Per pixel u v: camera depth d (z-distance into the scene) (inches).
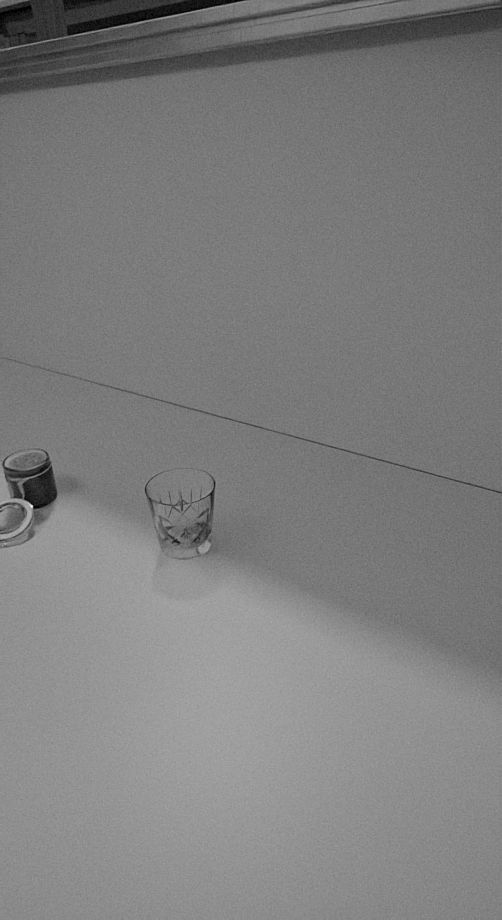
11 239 48.94
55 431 41.88
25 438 41.11
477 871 16.10
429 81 26.58
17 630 24.89
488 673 21.84
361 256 31.72
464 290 29.28
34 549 29.81
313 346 35.76
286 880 16.12
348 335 34.07
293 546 29.05
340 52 28.29
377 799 17.95
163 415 43.44
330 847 16.81
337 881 16.04
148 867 16.57
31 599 26.54
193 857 16.74
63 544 30.06
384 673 22.06
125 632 24.50
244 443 38.93
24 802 18.37
